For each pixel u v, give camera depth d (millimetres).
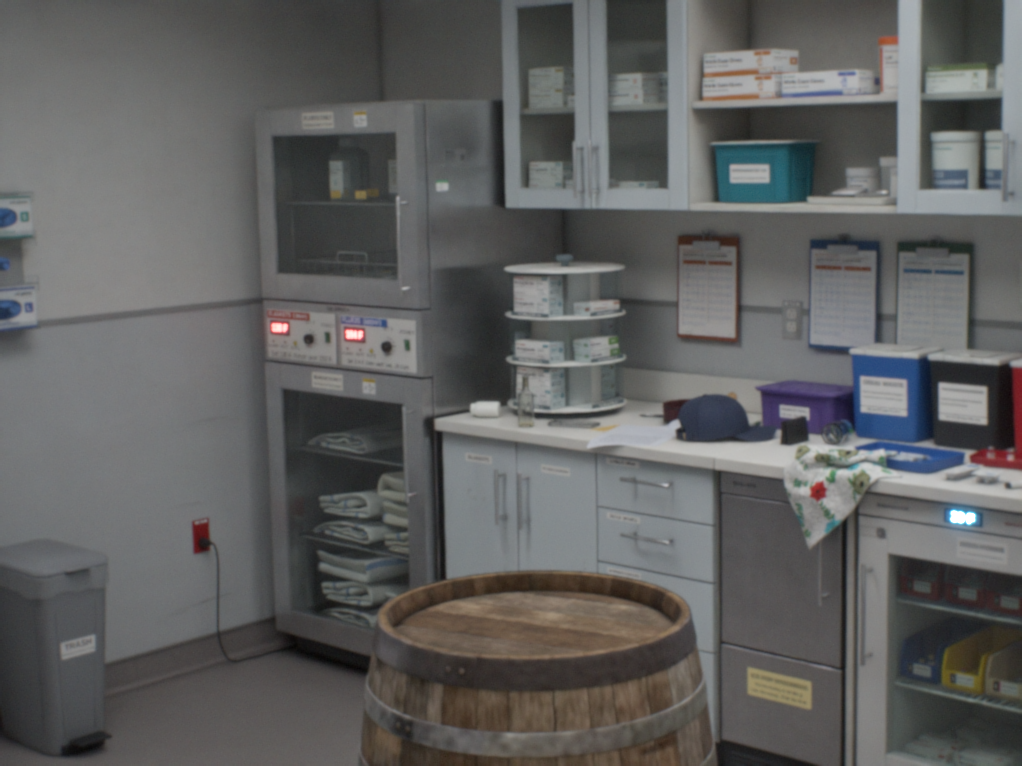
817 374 4986
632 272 5420
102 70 5244
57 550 4955
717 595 4545
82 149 5214
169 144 5451
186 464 5601
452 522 5187
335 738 4985
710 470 4487
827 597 4298
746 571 4463
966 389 4424
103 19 5232
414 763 2794
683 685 2854
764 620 4441
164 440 5527
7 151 5024
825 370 4966
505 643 2905
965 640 4277
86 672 4913
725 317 5163
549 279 5027
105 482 5371
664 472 4595
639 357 5440
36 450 5176
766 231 5051
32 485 5175
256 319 5770
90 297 5277
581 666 2729
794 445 4572
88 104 5217
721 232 5164
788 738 4432
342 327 5356
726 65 4744
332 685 5476
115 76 5281
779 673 4428
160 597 5564
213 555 5714
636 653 2774
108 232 5307
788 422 4565
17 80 5030
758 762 4528
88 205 5245
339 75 5962
